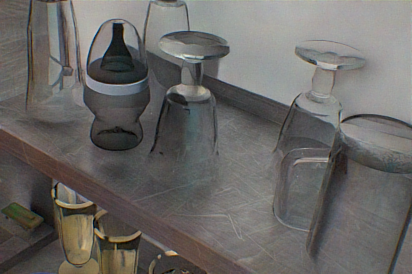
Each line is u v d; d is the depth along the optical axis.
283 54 0.690
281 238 0.519
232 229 0.524
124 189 0.566
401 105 0.619
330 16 0.633
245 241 0.510
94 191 0.583
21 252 1.085
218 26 0.736
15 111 0.692
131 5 0.822
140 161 0.615
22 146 0.642
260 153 0.654
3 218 1.164
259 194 0.579
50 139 0.640
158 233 0.541
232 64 0.745
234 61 0.741
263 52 0.707
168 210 0.541
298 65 0.682
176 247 0.531
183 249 0.526
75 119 0.687
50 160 0.615
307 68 0.676
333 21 0.633
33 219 1.125
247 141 0.677
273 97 0.723
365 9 0.604
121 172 0.593
